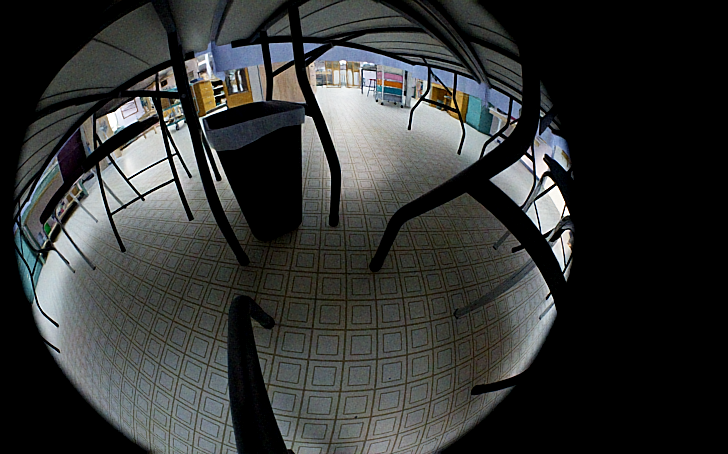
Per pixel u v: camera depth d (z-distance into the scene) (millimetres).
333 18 337
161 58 361
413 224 536
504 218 104
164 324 348
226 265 501
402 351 265
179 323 357
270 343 329
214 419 161
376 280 417
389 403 172
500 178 694
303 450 104
